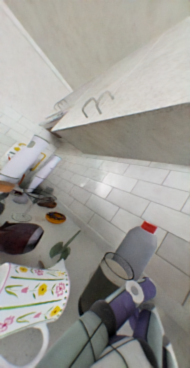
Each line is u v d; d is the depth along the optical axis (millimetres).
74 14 622
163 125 280
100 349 58
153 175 474
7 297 126
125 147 486
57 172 974
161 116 257
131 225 414
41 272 174
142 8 513
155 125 291
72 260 305
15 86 889
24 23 764
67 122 554
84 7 582
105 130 417
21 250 230
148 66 377
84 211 573
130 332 194
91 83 761
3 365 111
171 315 258
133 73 419
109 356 55
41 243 319
